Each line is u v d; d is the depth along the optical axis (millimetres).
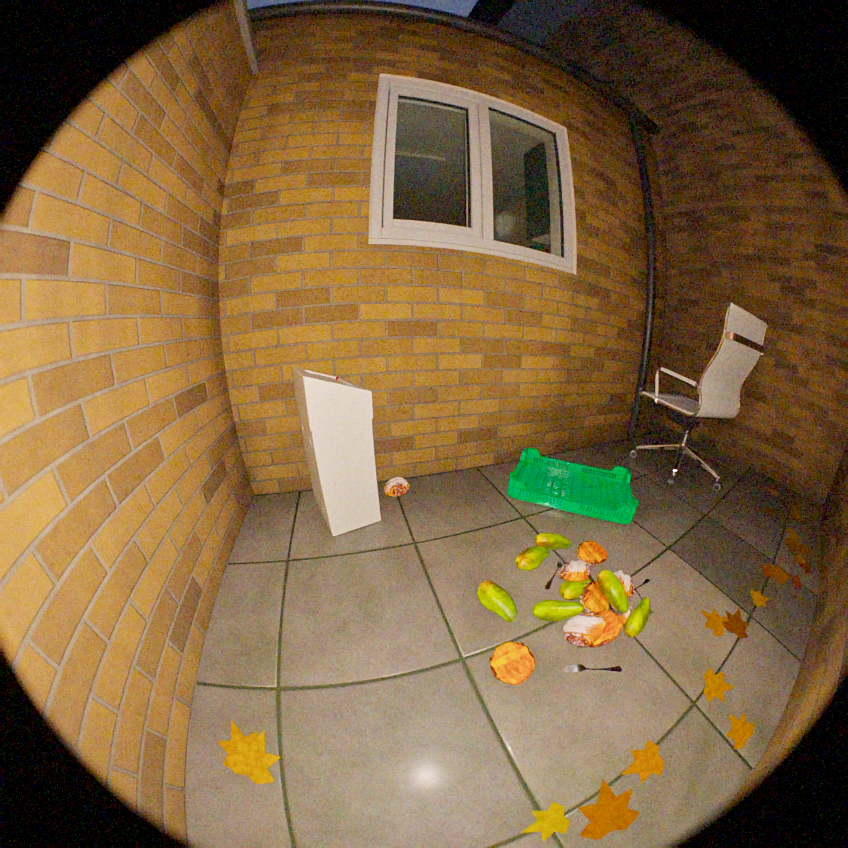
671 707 275
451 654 546
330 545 904
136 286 349
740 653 295
